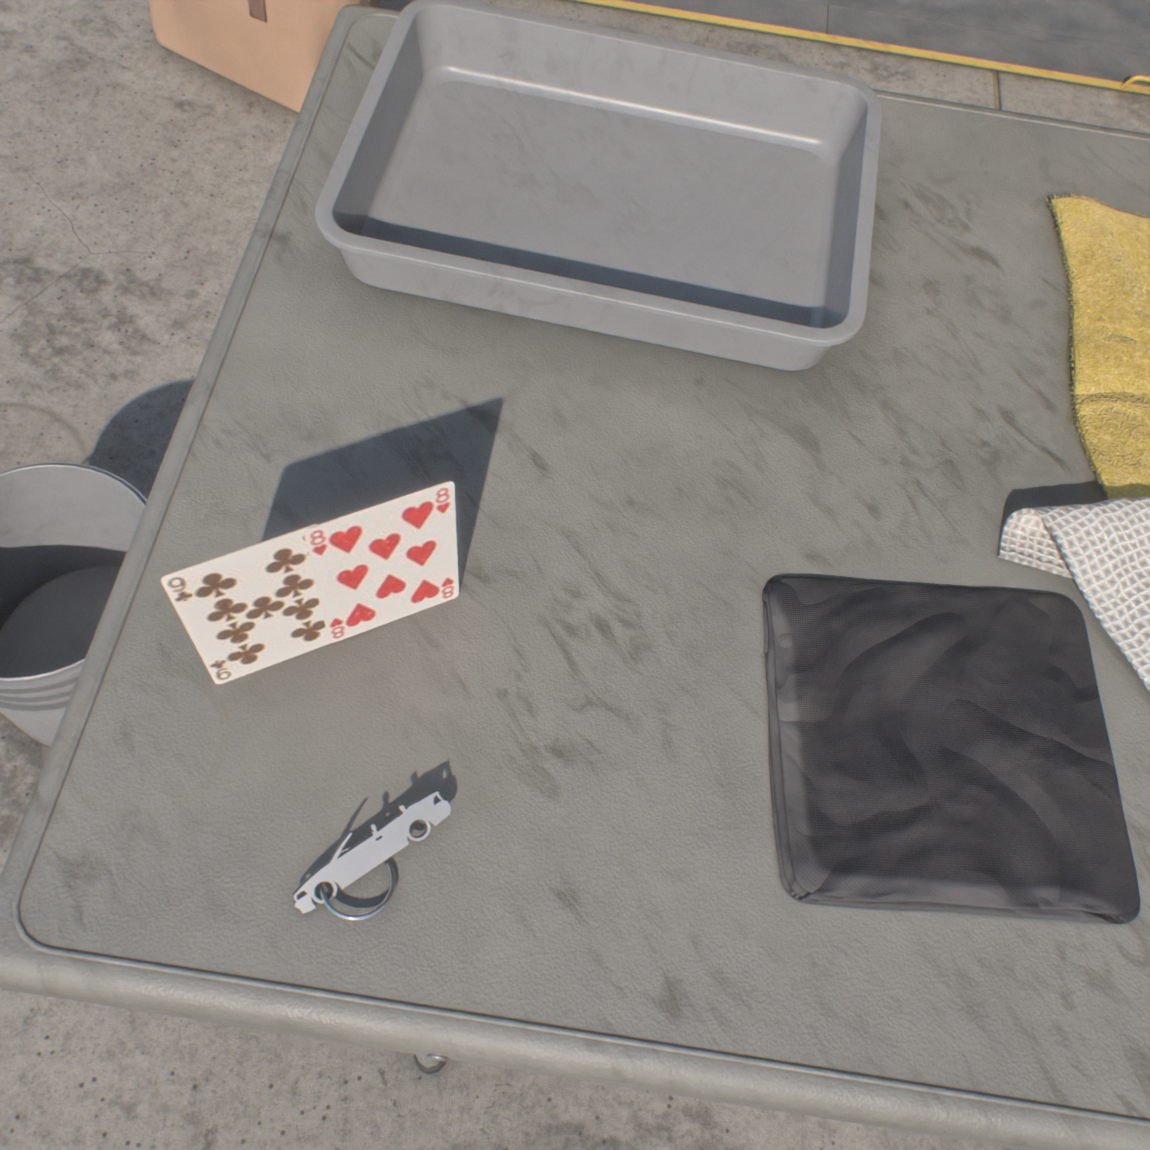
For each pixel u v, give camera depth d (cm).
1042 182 70.7
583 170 67.3
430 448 57.0
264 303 60.7
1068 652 53.9
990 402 61.6
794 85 67.4
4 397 144.6
